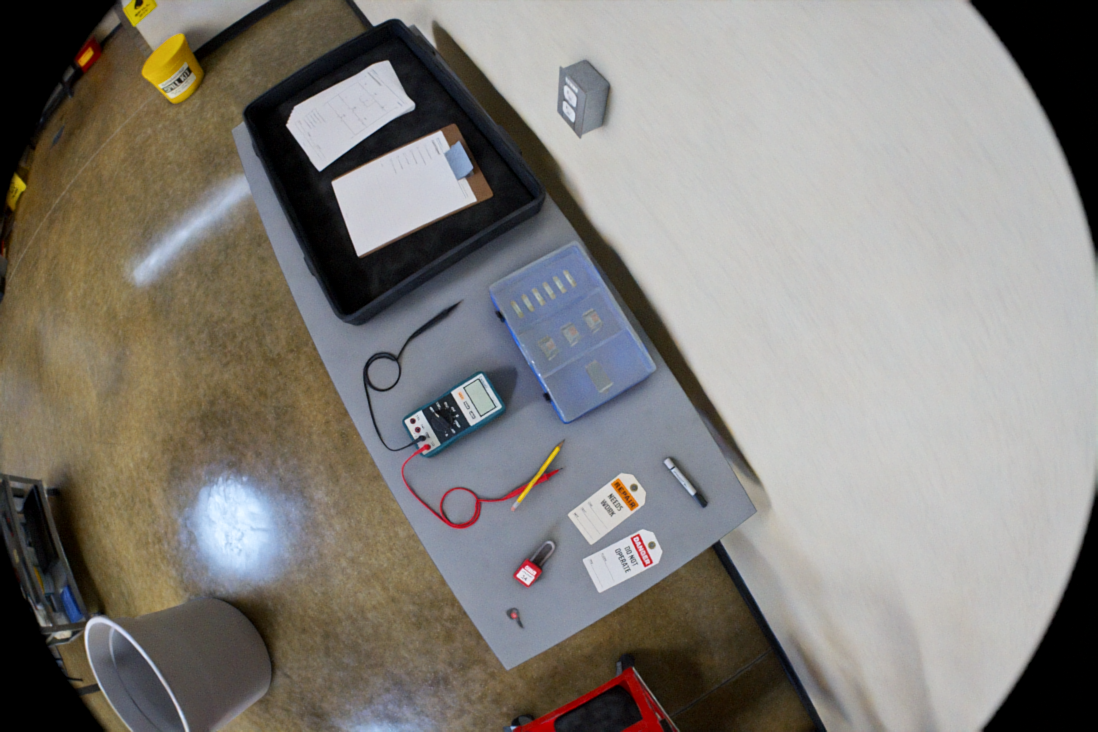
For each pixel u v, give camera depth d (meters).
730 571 1.635
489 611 0.925
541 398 0.998
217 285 1.824
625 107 0.681
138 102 2.057
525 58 0.863
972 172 0.250
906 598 0.611
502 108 1.160
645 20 0.503
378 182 1.059
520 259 1.048
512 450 0.980
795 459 0.804
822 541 0.844
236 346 1.779
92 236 1.886
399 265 1.027
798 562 1.011
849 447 0.625
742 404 0.900
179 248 1.858
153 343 1.780
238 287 1.822
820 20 0.296
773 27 0.350
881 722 0.860
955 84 0.214
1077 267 0.169
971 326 0.329
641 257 0.962
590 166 0.923
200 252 1.852
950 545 0.464
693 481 0.971
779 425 0.801
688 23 0.445
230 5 1.872
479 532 0.952
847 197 0.408
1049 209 0.182
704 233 0.702
